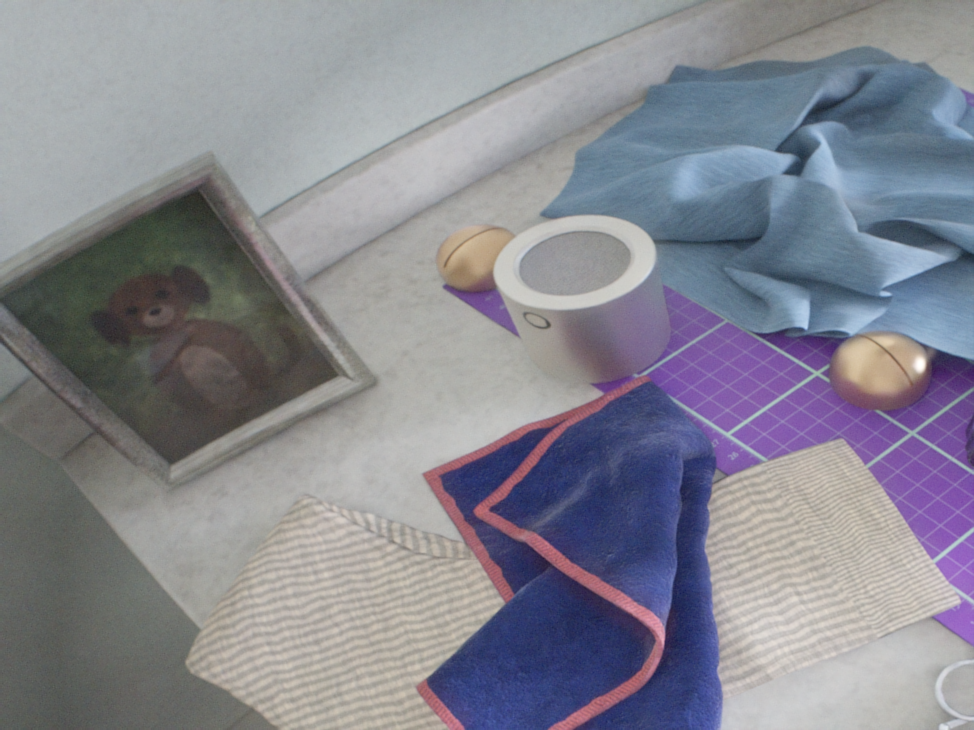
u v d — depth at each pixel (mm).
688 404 401
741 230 410
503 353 413
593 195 419
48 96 249
